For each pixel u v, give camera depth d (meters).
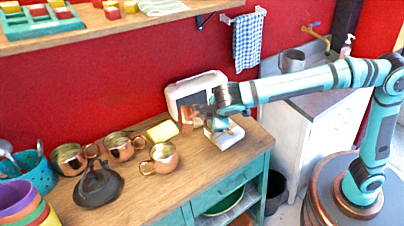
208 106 0.813
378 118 0.984
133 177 0.910
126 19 0.716
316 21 1.613
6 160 0.798
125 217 0.804
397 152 2.239
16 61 0.744
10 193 0.653
